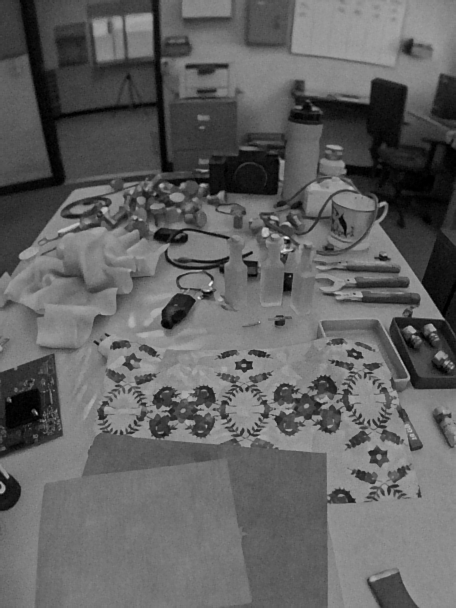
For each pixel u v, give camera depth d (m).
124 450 0.385
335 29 2.156
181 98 2.184
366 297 0.572
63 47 4.322
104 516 0.339
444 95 2.230
